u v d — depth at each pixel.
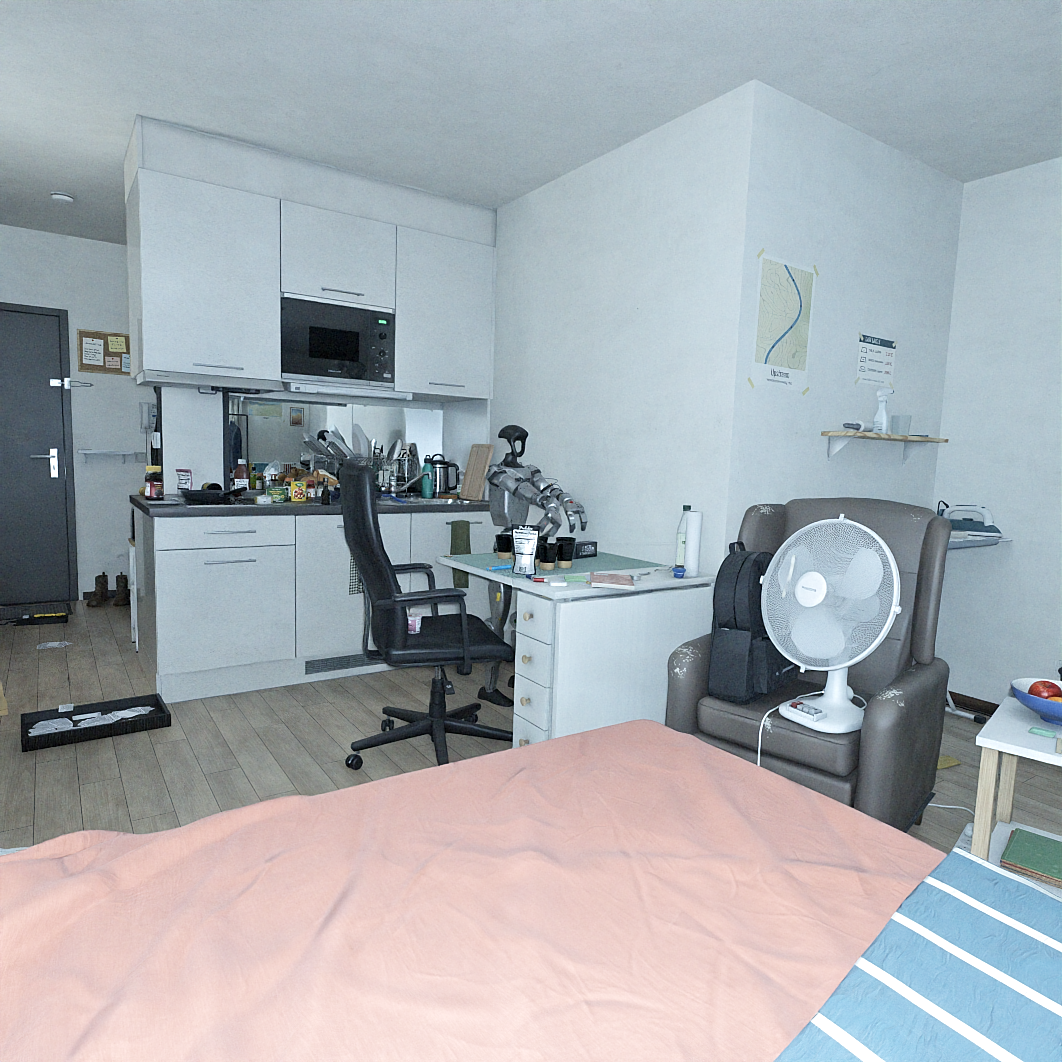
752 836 1.083
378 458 4.254
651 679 2.598
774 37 2.368
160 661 3.161
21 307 4.876
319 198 3.562
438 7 2.272
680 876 0.995
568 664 2.370
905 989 0.778
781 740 2.103
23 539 5.033
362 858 0.992
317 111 3.006
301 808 1.151
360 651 3.746
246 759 2.706
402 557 3.761
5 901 0.826
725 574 2.327
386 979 0.785
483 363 4.174
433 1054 0.690
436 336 3.988
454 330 4.046
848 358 3.145
